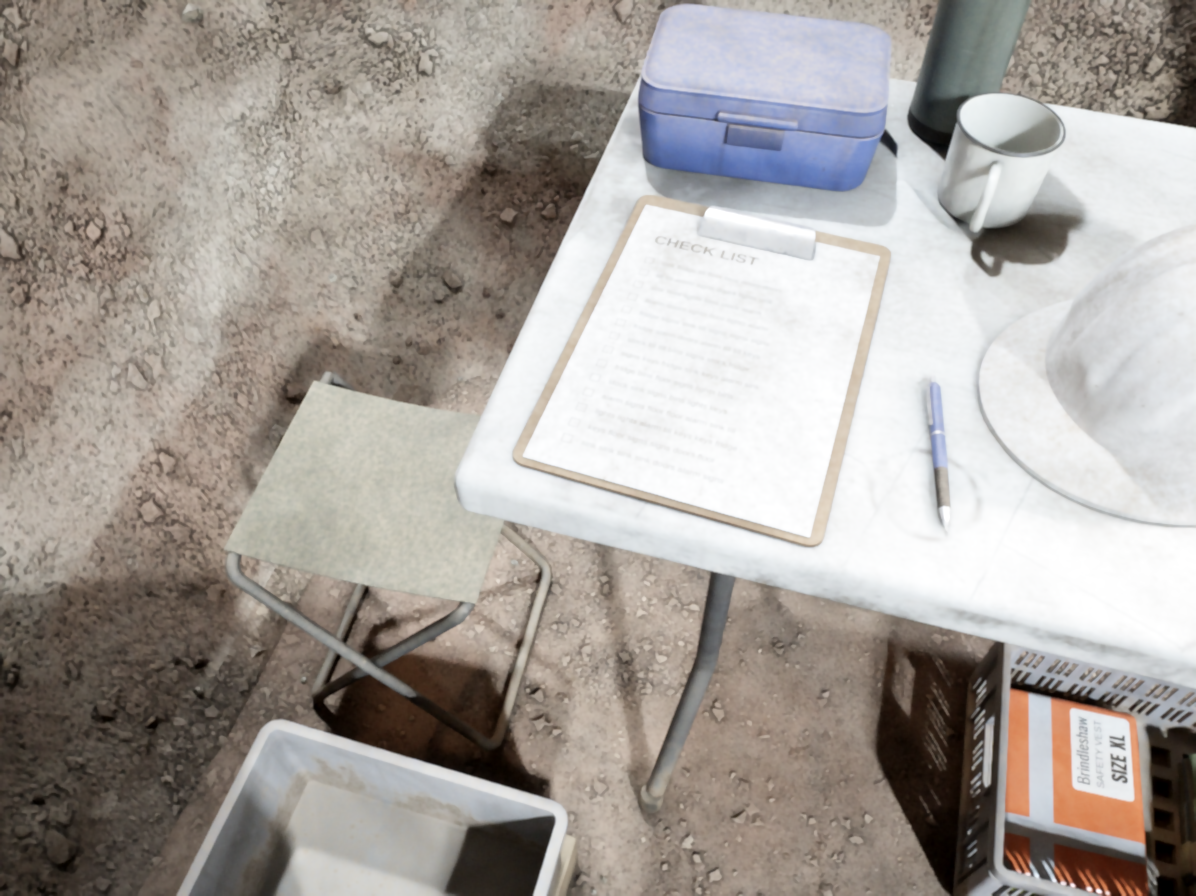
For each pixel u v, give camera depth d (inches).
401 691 47.41
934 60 34.67
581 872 48.36
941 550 25.87
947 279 32.20
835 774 51.27
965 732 51.84
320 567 41.63
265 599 42.45
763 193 34.94
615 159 36.19
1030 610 24.82
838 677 54.61
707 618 40.22
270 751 42.75
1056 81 55.54
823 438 27.96
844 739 52.43
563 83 62.88
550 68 62.87
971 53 33.54
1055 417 27.63
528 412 28.82
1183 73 53.48
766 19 35.19
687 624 56.67
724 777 51.21
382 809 46.67
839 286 31.76
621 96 62.44
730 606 57.36
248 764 41.45
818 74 33.01
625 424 28.30
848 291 31.62
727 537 26.21
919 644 55.78
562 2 61.35
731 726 52.90
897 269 32.50
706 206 34.52
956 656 55.31
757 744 52.28
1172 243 25.89
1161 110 54.62
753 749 52.11
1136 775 48.15
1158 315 24.75
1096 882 45.08
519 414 28.78
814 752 52.00
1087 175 35.56
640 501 26.88
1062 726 49.72
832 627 56.48
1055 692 52.29
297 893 44.35
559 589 58.12
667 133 34.31
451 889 44.45
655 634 56.29
